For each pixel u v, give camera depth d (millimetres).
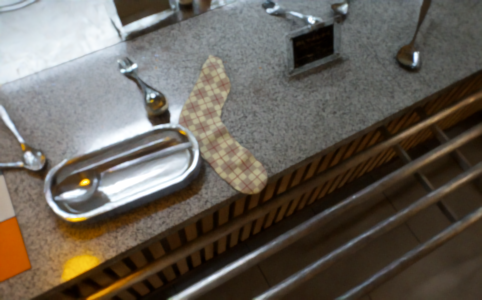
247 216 838
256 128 864
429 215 1646
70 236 734
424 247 837
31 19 950
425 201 883
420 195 1683
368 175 1585
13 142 808
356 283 1504
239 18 1000
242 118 872
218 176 808
